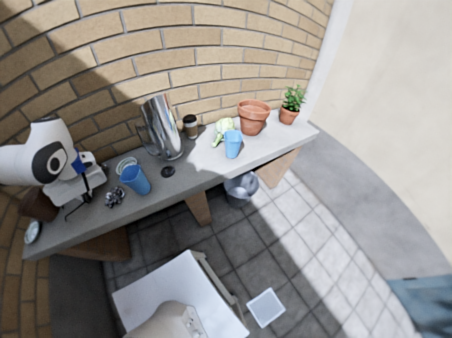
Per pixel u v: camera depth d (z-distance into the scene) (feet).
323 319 1.619
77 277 1.376
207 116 2.060
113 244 2.099
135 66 1.049
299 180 4.166
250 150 1.769
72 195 0.911
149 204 1.213
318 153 3.205
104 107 1.142
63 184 0.796
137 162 1.576
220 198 3.693
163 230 3.017
